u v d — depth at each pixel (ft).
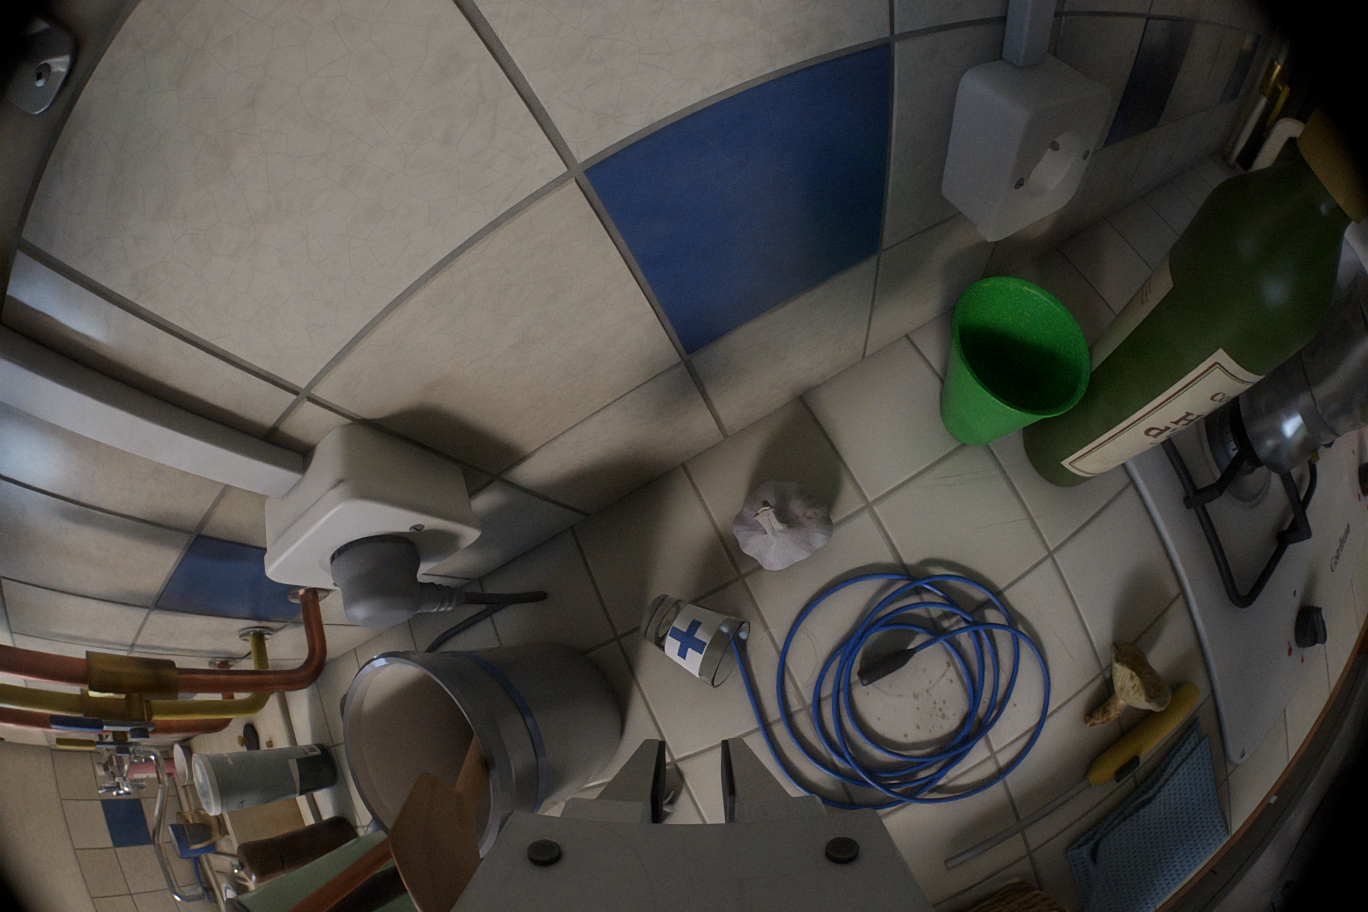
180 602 0.593
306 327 0.362
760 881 0.175
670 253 0.509
